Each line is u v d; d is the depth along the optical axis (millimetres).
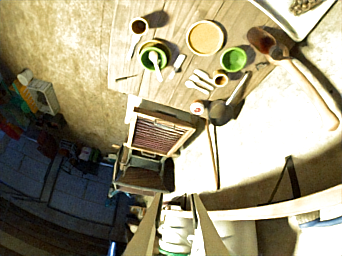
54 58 1162
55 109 1796
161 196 94
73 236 2593
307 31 239
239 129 591
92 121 2253
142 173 1219
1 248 541
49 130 2774
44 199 2905
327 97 219
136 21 324
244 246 228
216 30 353
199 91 584
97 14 839
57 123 1993
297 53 322
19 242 987
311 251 140
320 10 171
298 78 240
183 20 343
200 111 626
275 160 367
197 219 69
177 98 631
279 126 383
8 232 990
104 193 3979
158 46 419
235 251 222
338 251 89
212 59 449
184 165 1101
